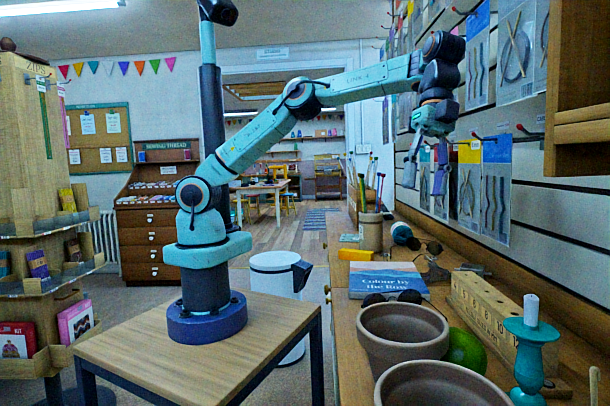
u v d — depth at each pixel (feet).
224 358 1.913
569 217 1.782
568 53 0.994
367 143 10.747
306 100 1.943
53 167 4.583
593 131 0.870
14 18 7.990
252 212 24.632
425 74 1.567
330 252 3.496
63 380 5.918
